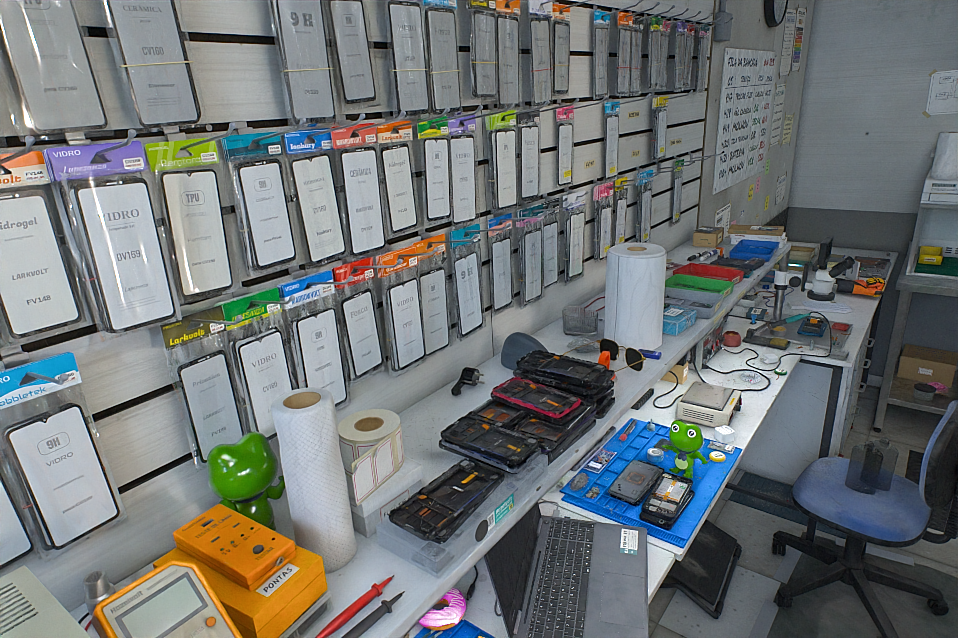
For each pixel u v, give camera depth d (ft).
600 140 5.315
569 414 3.260
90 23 2.082
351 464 2.487
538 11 4.001
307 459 2.278
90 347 2.252
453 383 4.041
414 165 3.442
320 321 2.991
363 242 3.145
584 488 5.088
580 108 4.828
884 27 10.480
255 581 2.066
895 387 10.756
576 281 5.286
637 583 4.022
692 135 6.973
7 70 1.928
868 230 11.519
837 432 8.754
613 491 4.889
